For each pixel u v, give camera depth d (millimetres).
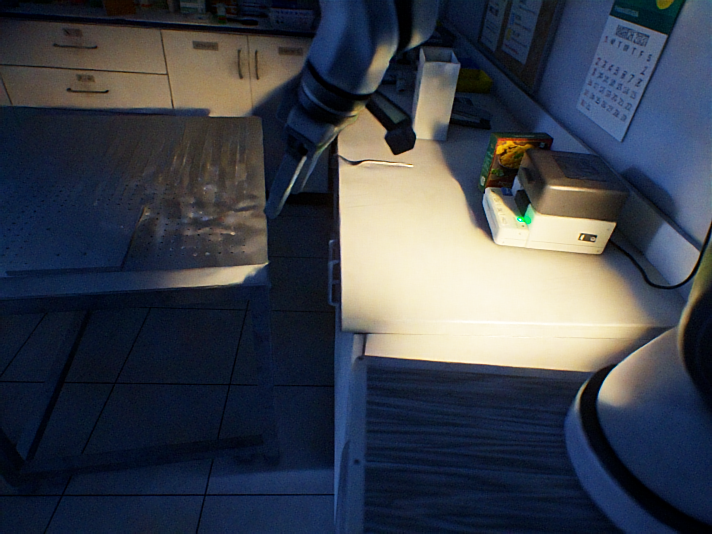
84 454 1305
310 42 2162
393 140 445
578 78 1155
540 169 827
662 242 827
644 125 909
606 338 728
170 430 1507
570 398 460
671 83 841
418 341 715
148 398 1599
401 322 688
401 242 854
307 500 1356
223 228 1051
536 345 731
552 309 729
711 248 334
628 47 957
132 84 2249
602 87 1043
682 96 814
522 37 1468
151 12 2237
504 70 1602
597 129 1067
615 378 390
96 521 1271
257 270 964
